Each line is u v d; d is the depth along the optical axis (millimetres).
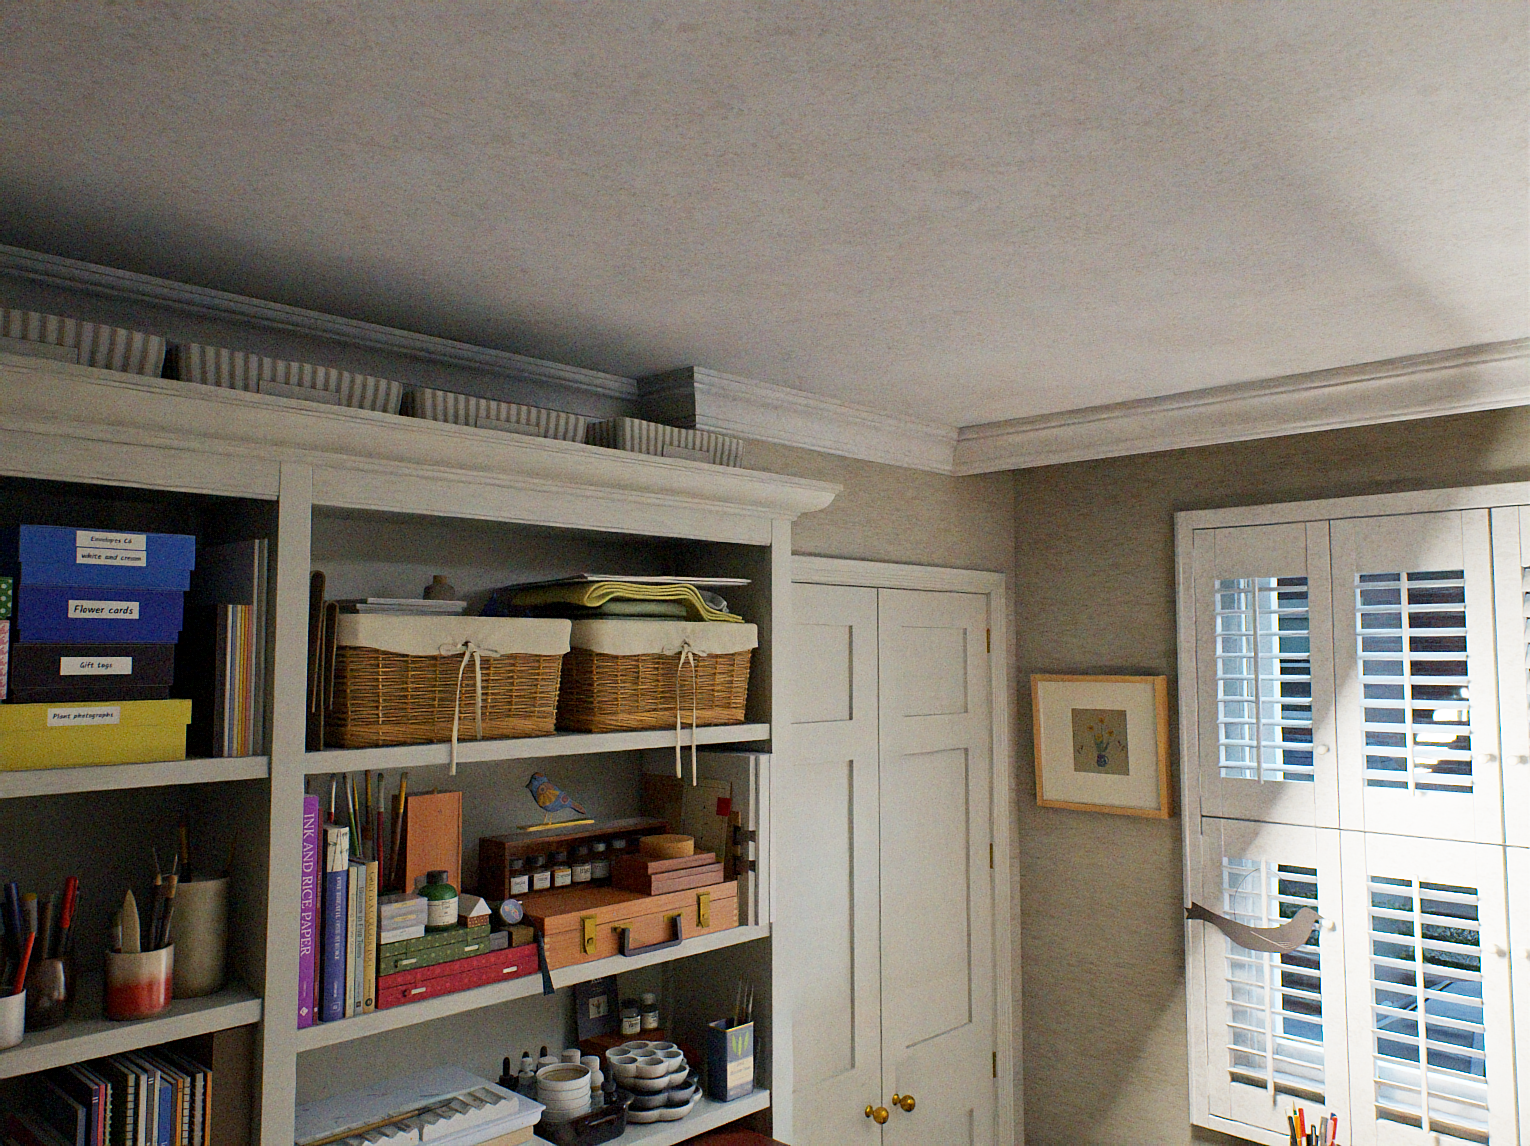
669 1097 2004
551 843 2071
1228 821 2779
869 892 2748
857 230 1560
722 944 2075
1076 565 3131
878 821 2784
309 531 1569
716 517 2108
